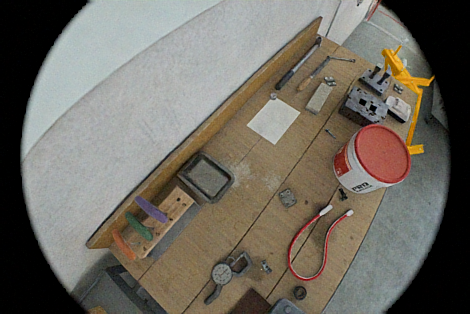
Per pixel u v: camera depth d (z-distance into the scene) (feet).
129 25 0.729
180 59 1.182
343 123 2.280
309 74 2.588
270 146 2.142
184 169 1.920
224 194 1.924
